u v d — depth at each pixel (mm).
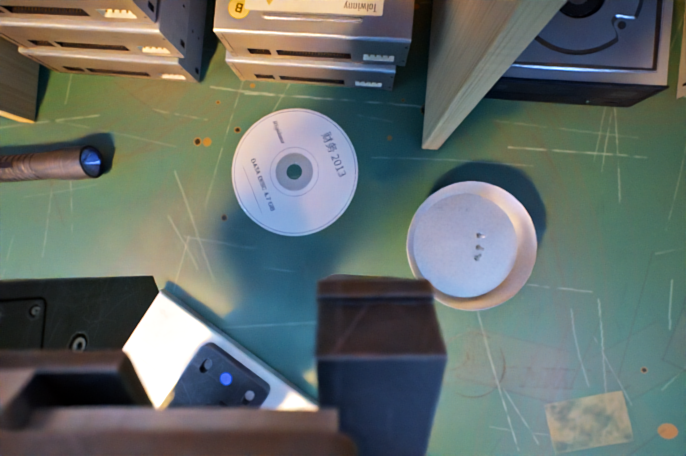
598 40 287
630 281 323
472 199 320
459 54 210
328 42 269
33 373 61
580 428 324
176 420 59
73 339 121
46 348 111
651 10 286
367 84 333
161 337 335
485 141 332
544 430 326
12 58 331
